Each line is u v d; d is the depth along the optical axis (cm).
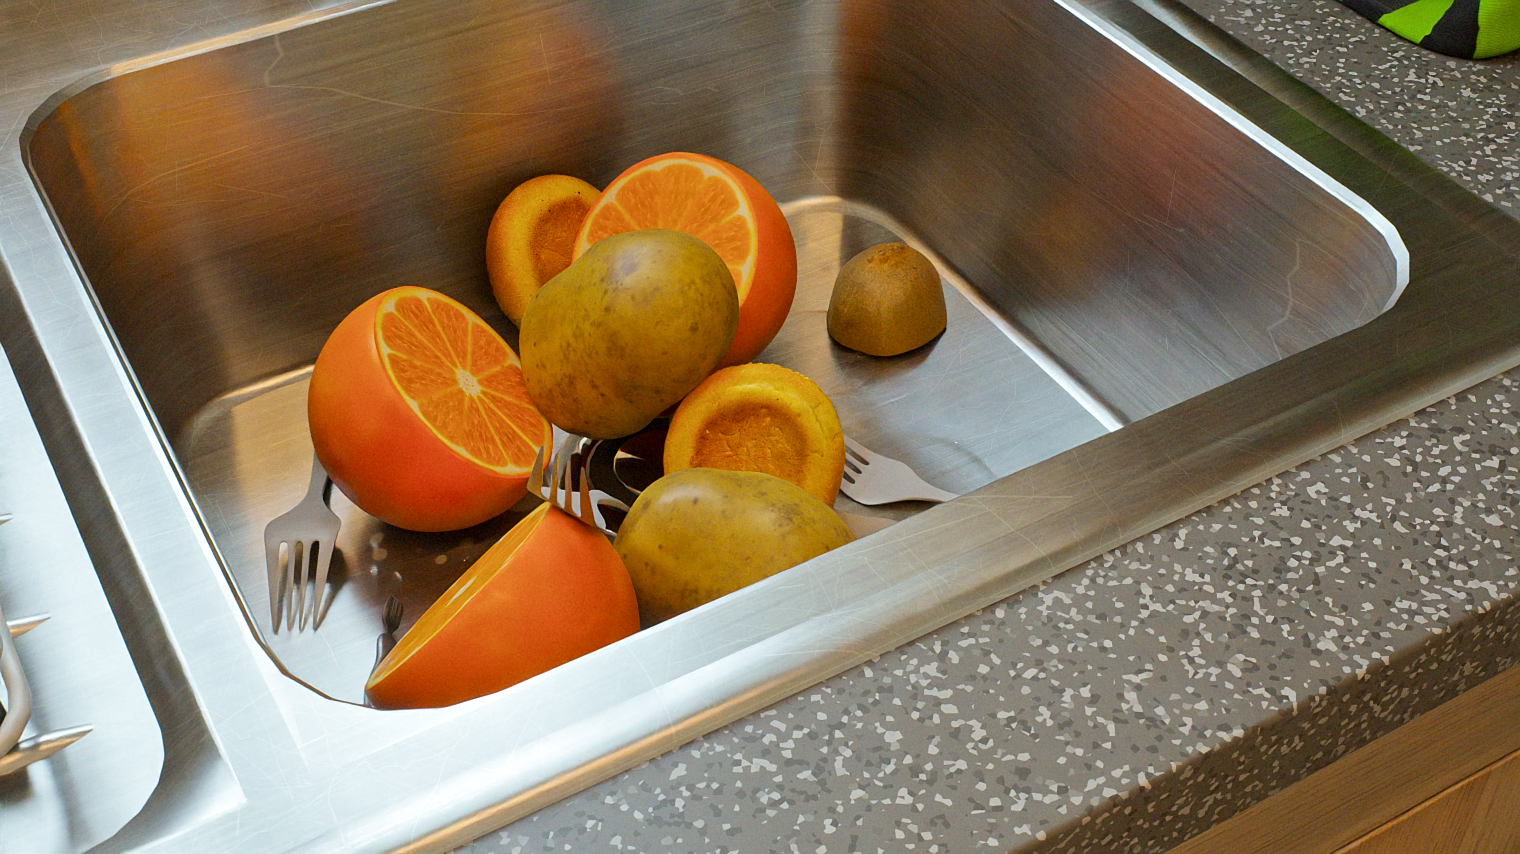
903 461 76.9
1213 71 69.2
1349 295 64.1
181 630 48.5
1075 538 50.4
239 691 46.9
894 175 88.7
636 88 82.9
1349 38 71.4
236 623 48.6
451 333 72.8
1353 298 63.9
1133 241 74.1
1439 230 61.3
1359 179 63.7
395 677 59.6
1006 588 49.3
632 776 45.0
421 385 69.0
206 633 48.4
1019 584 49.5
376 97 76.5
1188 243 71.1
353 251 79.9
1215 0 73.8
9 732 43.4
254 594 71.6
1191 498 51.7
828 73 87.1
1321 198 64.1
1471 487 52.3
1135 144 72.2
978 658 47.7
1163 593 49.4
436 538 73.8
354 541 73.7
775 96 87.1
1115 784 44.6
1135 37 71.2
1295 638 48.1
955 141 83.5
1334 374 55.8
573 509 62.4
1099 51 72.6
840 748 45.6
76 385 56.1
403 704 59.9
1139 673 47.3
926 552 50.3
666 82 83.5
